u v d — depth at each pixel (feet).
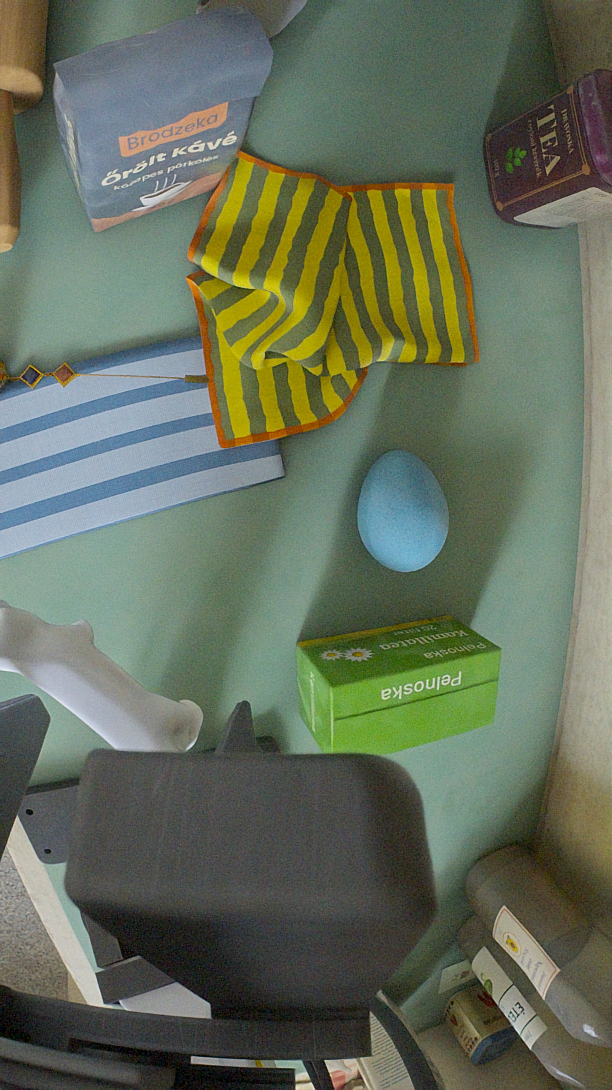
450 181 1.112
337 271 1.017
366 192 1.055
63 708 1.126
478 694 1.183
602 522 1.422
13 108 0.766
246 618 1.213
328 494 1.205
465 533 1.345
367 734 1.110
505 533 1.386
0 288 0.891
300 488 1.181
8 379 0.920
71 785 1.144
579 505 1.452
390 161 1.059
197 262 0.975
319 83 0.964
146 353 1.004
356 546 1.257
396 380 1.191
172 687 1.196
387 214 1.084
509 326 1.249
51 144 0.843
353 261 1.069
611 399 1.319
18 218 0.785
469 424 1.276
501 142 1.040
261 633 1.233
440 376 1.223
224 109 0.627
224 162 0.805
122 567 1.099
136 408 1.025
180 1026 0.174
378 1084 1.369
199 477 1.101
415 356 1.160
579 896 1.585
